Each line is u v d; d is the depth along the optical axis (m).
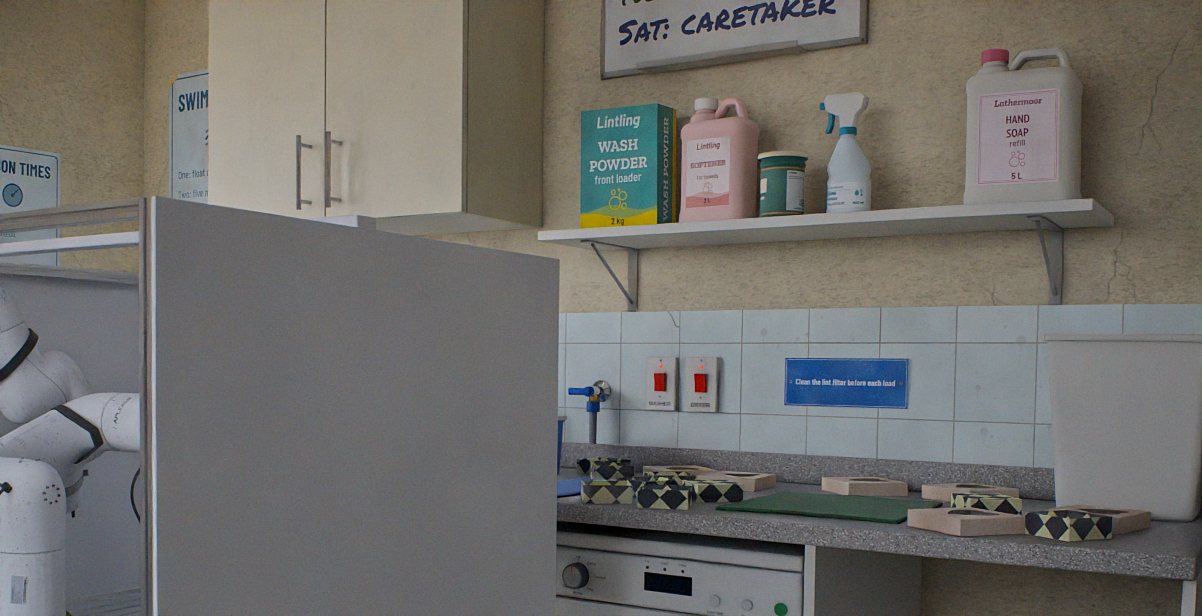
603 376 2.730
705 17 2.547
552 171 2.787
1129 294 2.133
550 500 1.823
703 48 2.552
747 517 1.897
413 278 1.528
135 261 3.558
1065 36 2.172
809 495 2.197
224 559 1.281
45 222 1.285
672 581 2.015
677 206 2.615
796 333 2.475
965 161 2.281
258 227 1.303
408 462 1.533
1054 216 2.026
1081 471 1.974
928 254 2.326
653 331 2.656
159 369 1.199
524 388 1.751
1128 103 2.118
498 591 1.715
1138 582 2.142
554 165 2.783
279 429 1.341
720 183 2.383
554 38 2.770
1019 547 1.657
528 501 1.771
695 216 2.418
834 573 1.926
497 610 1.714
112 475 2.223
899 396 2.361
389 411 1.498
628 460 2.630
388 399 1.495
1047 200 2.039
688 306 2.609
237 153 2.904
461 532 1.634
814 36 2.418
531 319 1.760
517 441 1.741
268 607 1.337
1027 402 2.235
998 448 2.266
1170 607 2.113
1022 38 2.214
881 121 2.366
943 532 1.743
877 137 2.371
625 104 2.675
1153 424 1.905
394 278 1.496
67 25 3.319
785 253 2.484
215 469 1.265
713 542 2.032
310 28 2.760
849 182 2.252
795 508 1.992
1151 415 1.906
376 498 1.483
